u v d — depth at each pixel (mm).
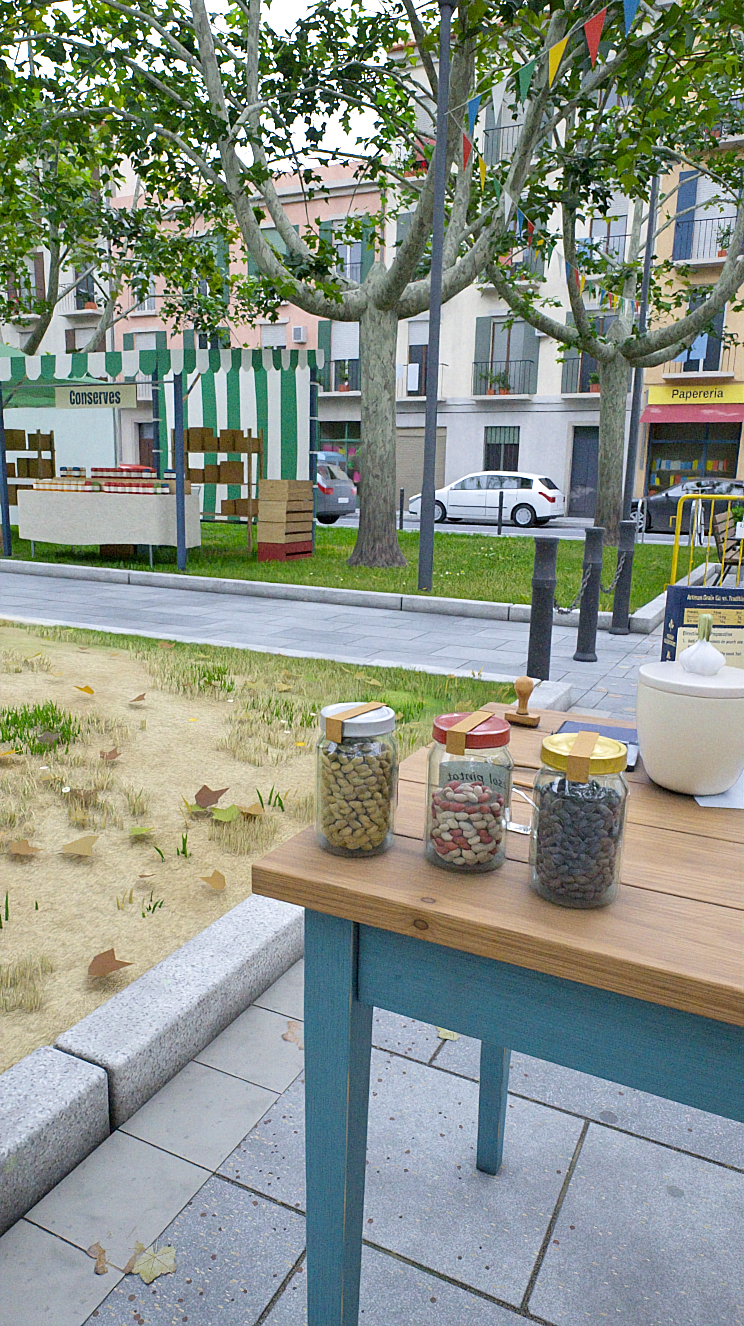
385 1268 1209
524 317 12695
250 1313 1139
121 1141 1424
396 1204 1316
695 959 614
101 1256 1214
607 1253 1241
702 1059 644
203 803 2415
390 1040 1700
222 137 8519
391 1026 1743
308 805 2552
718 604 1018
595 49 5009
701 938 643
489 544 13545
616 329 12855
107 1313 1135
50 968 1684
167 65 10327
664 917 672
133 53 9739
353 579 8430
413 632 6220
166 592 7994
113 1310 1139
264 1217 1287
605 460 13212
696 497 6281
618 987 617
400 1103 1529
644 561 10887
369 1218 1290
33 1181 1295
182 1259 1215
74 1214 1282
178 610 6964
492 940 656
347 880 722
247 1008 1787
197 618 6601
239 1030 1716
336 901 714
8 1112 1321
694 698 887
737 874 750
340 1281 837
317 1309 858
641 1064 667
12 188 10165
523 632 6329
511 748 1089
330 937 766
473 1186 1353
